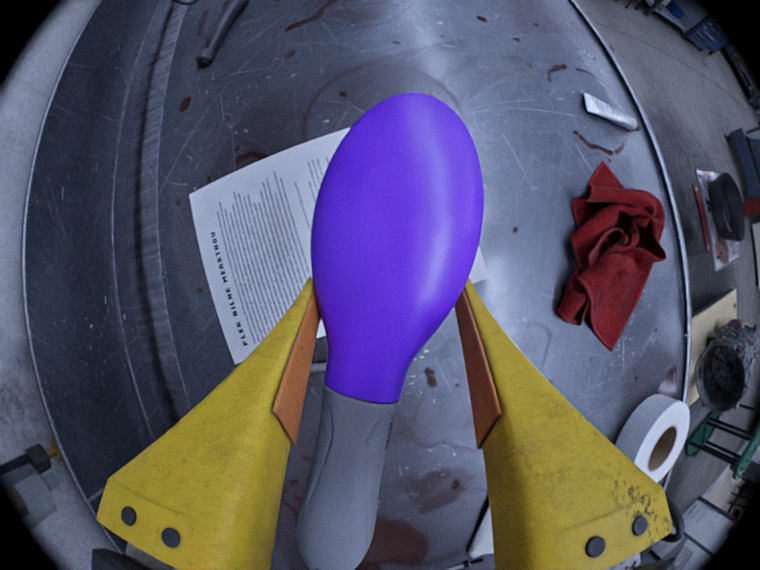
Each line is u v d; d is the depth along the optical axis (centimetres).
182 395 37.0
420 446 31.7
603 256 29.7
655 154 32.2
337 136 31.6
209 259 31.3
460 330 10.2
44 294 19.3
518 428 5.6
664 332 32.5
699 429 119.6
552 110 32.3
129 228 37.0
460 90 32.0
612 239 31.7
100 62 23.9
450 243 8.8
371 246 8.8
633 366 32.3
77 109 22.2
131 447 28.2
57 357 19.9
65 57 16.4
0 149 10.2
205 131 31.4
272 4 31.6
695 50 129.2
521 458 5.1
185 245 31.3
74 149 23.6
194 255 31.3
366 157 9.0
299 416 8.0
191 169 31.3
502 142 32.1
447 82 32.0
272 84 31.6
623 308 32.0
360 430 9.6
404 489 31.6
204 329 31.3
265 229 31.4
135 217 37.0
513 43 32.3
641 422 29.3
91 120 26.0
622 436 31.3
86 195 27.4
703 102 126.9
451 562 31.6
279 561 31.1
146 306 37.0
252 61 31.5
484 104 32.1
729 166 126.8
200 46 31.4
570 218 32.2
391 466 31.6
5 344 12.7
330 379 9.8
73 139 22.9
